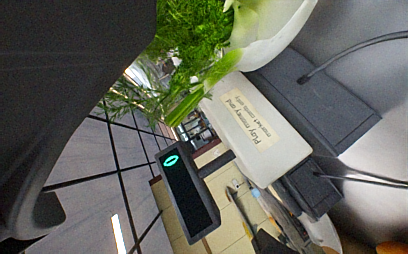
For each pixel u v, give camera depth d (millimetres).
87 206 916
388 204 138
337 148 99
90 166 1124
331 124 107
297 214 214
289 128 125
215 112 141
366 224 184
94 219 911
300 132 122
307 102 119
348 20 96
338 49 112
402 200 123
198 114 4961
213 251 1475
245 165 119
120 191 1296
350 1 89
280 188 231
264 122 130
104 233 920
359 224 198
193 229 111
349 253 205
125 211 1215
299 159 112
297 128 123
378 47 88
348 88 121
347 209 207
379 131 114
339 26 103
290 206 221
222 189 1751
